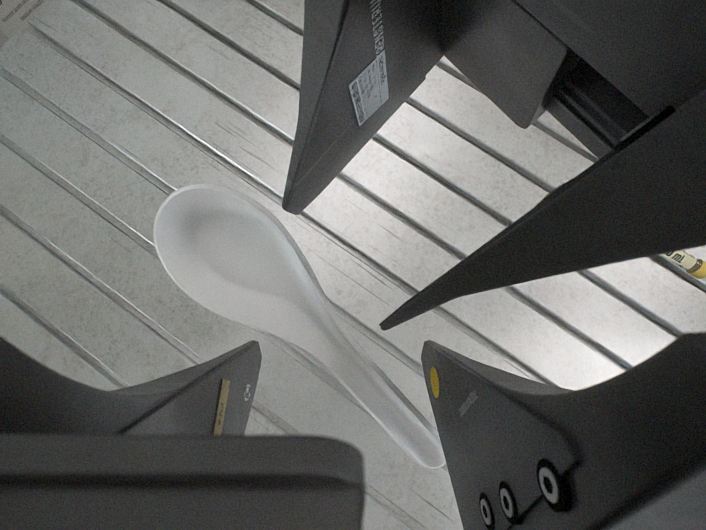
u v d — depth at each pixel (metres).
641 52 0.063
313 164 0.124
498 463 0.085
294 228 0.403
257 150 0.420
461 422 0.108
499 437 0.084
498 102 0.125
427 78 0.440
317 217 0.406
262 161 0.417
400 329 0.385
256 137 0.423
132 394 0.071
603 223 0.062
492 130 0.428
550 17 0.075
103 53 0.440
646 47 0.061
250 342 0.142
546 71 0.089
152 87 0.433
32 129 0.421
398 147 0.424
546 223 0.071
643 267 0.401
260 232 0.143
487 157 0.422
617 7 0.060
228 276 0.148
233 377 0.117
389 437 0.365
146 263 0.394
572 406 0.060
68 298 0.386
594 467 0.055
